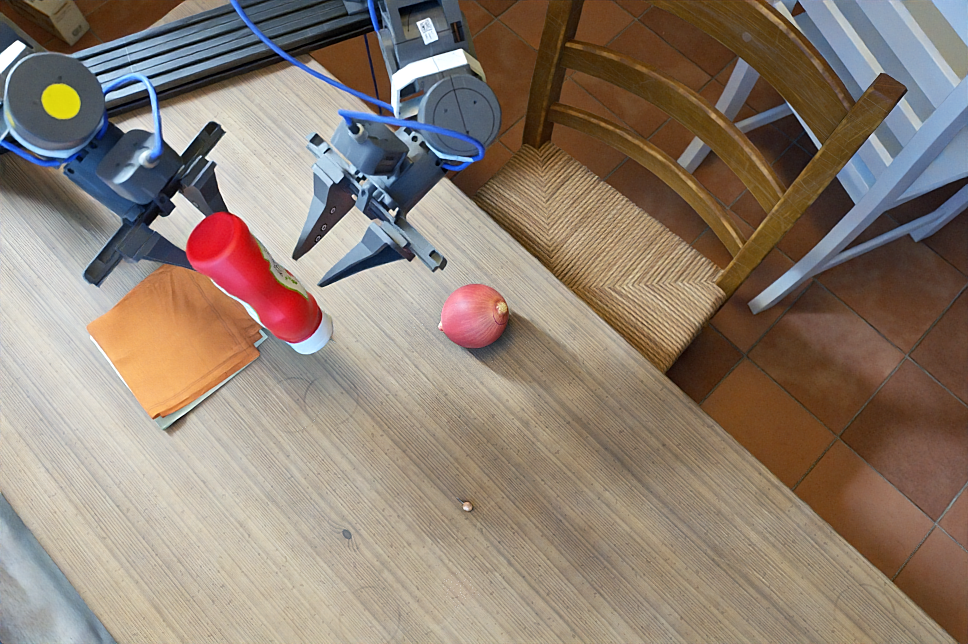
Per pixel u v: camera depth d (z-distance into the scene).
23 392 0.854
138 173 0.541
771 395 1.621
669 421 0.843
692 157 1.706
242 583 0.790
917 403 1.614
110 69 0.958
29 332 0.877
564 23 1.022
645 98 1.061
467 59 0.638
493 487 0.821
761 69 0.903
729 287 1.183
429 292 0.892
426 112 0.593
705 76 1.876
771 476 0.824
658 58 1.892
